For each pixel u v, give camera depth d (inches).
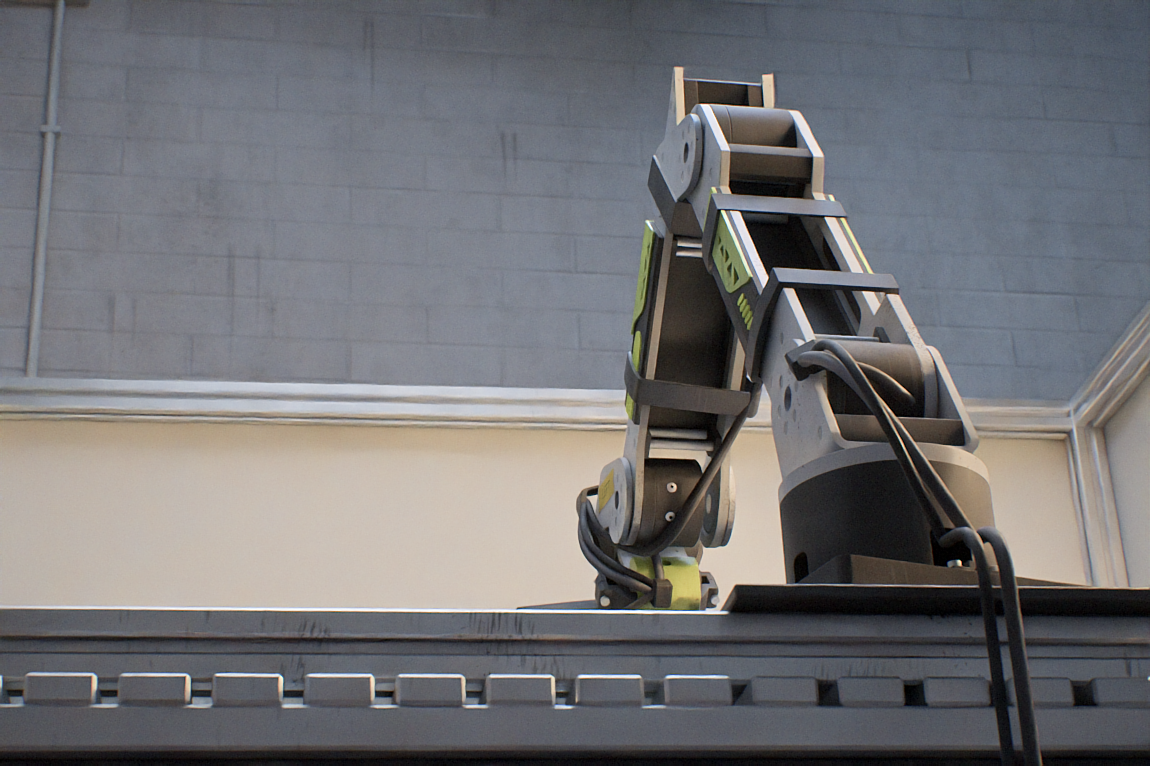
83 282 140.44
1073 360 150.10
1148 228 156.12
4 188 142.53
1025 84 160.11
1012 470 81.35
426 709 31.56
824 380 38.51
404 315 143.18
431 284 144.54
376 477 77.86
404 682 31.70
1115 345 77.31
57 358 137.77
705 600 54.18
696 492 52.21
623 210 149.56
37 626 31.84
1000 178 155.96
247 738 31.02
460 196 147.94
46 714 30.80
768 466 80.10
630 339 145.14
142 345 139.13
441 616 32.72
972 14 162.22
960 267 152.00
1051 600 33.55
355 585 75.94
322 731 31.21
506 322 144.19
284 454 77.79
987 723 32.59
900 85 158.20
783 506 37.64
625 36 156.14
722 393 51.77
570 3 156.64
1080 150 158.23
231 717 31.13
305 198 145.89
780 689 32.41
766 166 46.10
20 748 30.57
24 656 31.61
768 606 33.29
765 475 79.92
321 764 31.40
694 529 52.78
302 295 142.60
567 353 143.90
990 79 159.78
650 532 52.66
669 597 52.70
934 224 153.25
